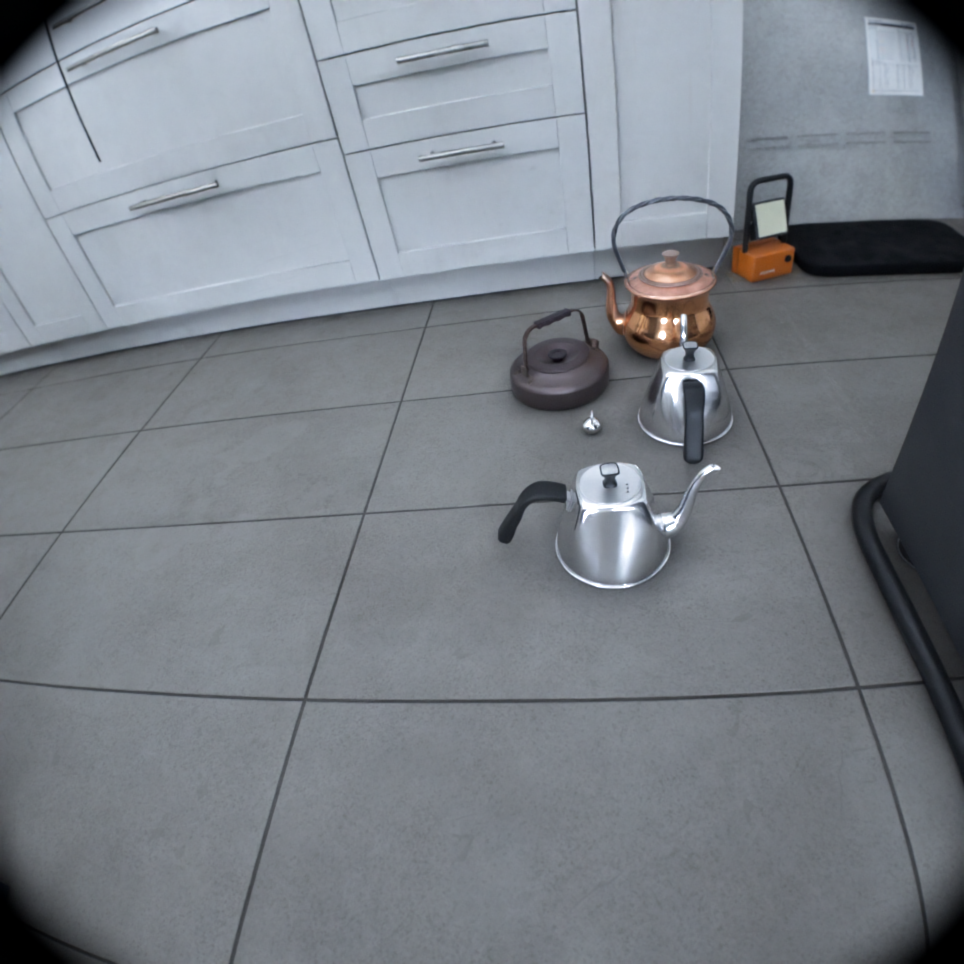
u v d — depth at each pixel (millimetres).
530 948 430
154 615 778
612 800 509
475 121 1051
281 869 505
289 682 662
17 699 700
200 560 847
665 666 599
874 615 594
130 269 1318
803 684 555
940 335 956
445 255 1246
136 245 1273
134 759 613
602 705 580
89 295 1362
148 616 778
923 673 520
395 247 1241
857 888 412
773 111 1325
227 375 1302
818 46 1235
